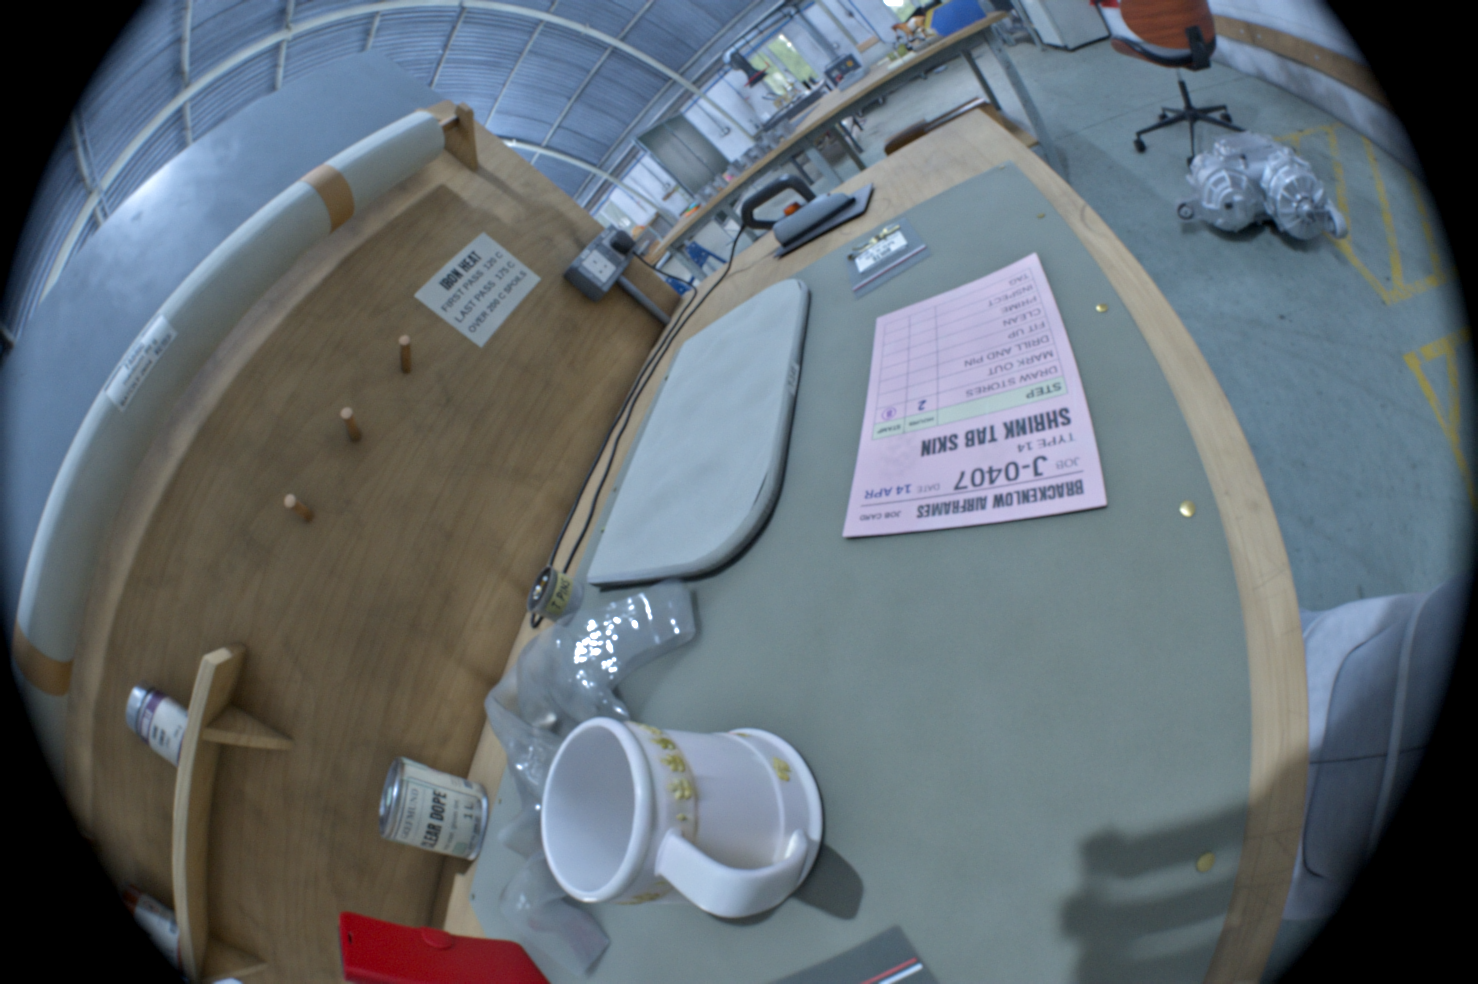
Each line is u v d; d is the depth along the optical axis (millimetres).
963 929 86
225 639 252
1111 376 171
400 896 280
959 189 377
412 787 306
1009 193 310
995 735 133
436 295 567
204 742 150
